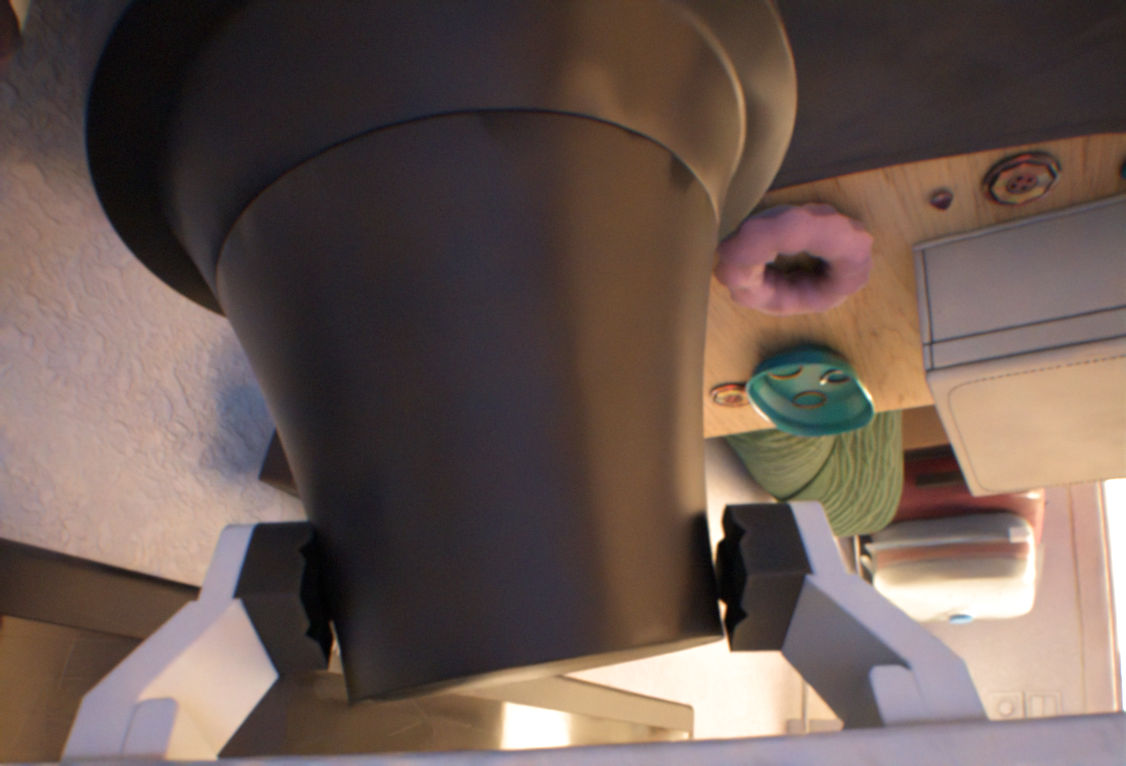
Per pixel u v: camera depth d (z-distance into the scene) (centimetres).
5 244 25.3
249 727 24.4
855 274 41.5
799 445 78.3
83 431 28.1
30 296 26.1
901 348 53.2
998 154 34.6
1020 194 36.5
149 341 30.5
